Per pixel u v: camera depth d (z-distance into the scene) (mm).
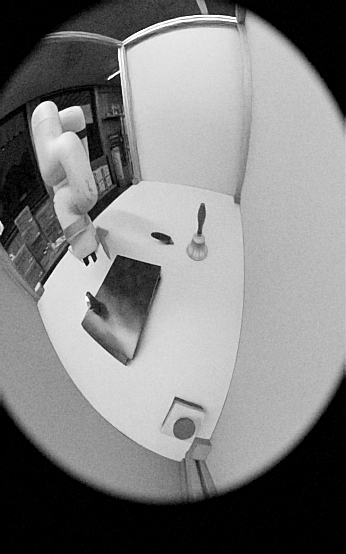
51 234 1535
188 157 663
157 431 121
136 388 192
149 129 639
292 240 121
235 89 297
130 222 573
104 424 108
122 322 264
